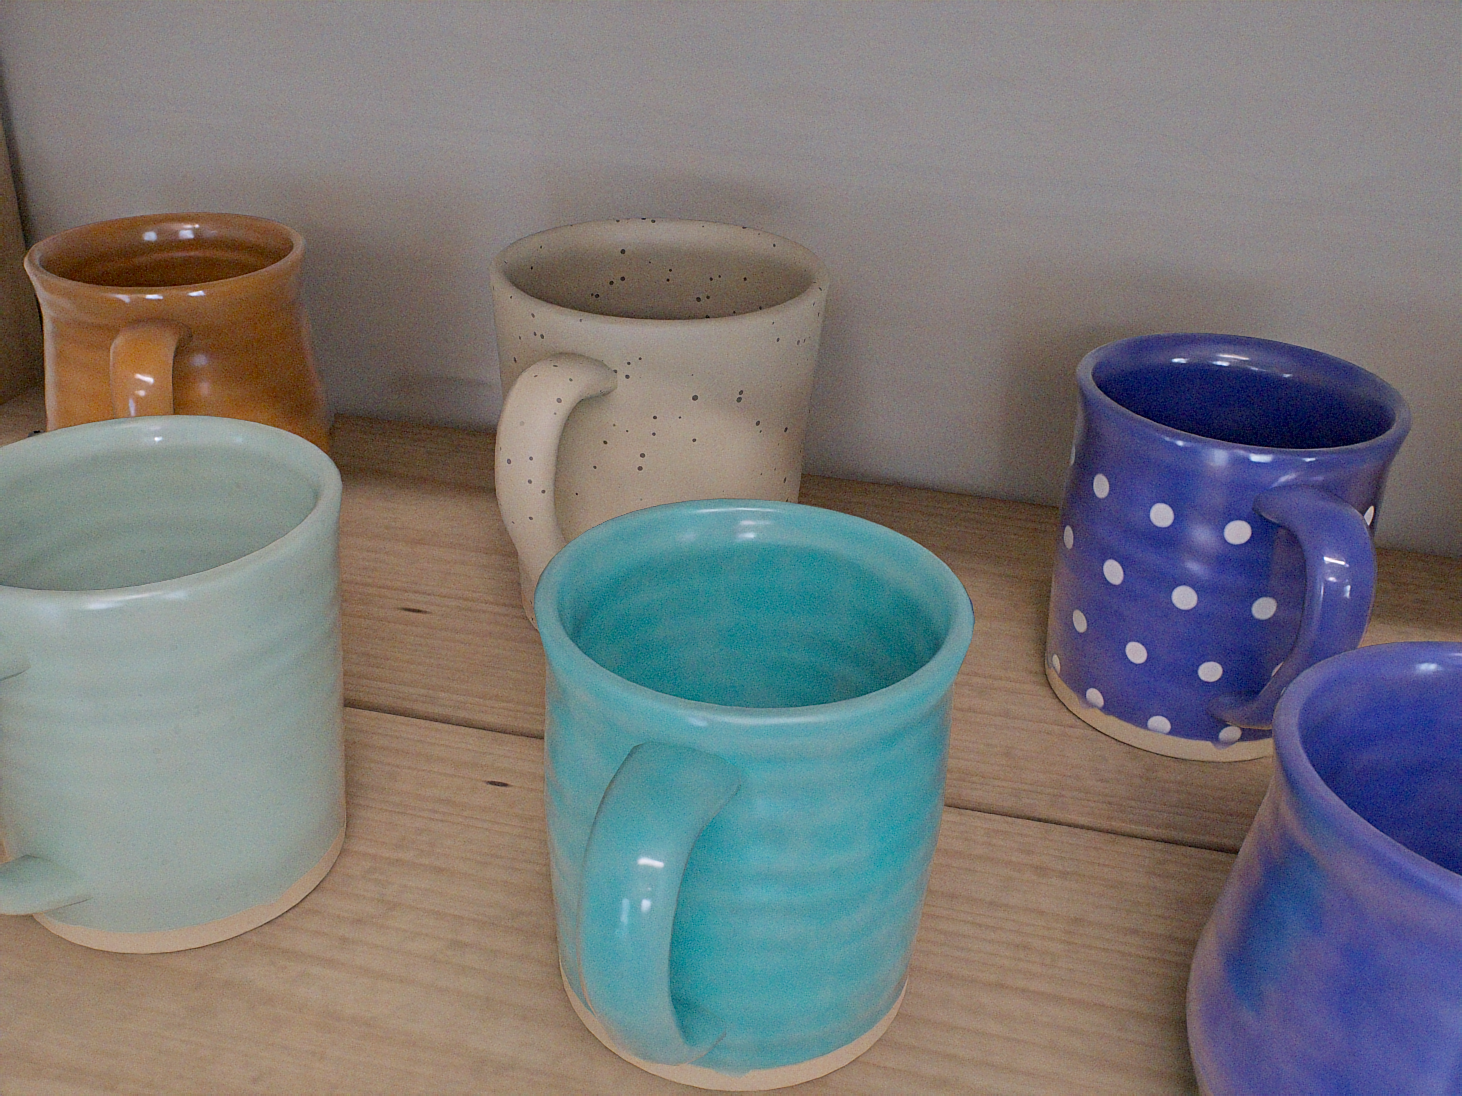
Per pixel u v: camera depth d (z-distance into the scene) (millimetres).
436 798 378
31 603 277
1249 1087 260
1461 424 502
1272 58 464
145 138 559
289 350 461
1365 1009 239
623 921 237
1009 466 544
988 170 498
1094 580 396
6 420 567
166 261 493
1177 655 387
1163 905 353
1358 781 291
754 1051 292
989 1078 305
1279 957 253
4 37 553
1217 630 380
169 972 322
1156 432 366
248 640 298
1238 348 424
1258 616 377
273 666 306
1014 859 366
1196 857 369
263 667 304
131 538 356
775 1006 286
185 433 348
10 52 555
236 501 354
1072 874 362
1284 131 472
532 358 395
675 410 389
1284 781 250
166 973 322
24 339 587
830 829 268
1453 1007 229
